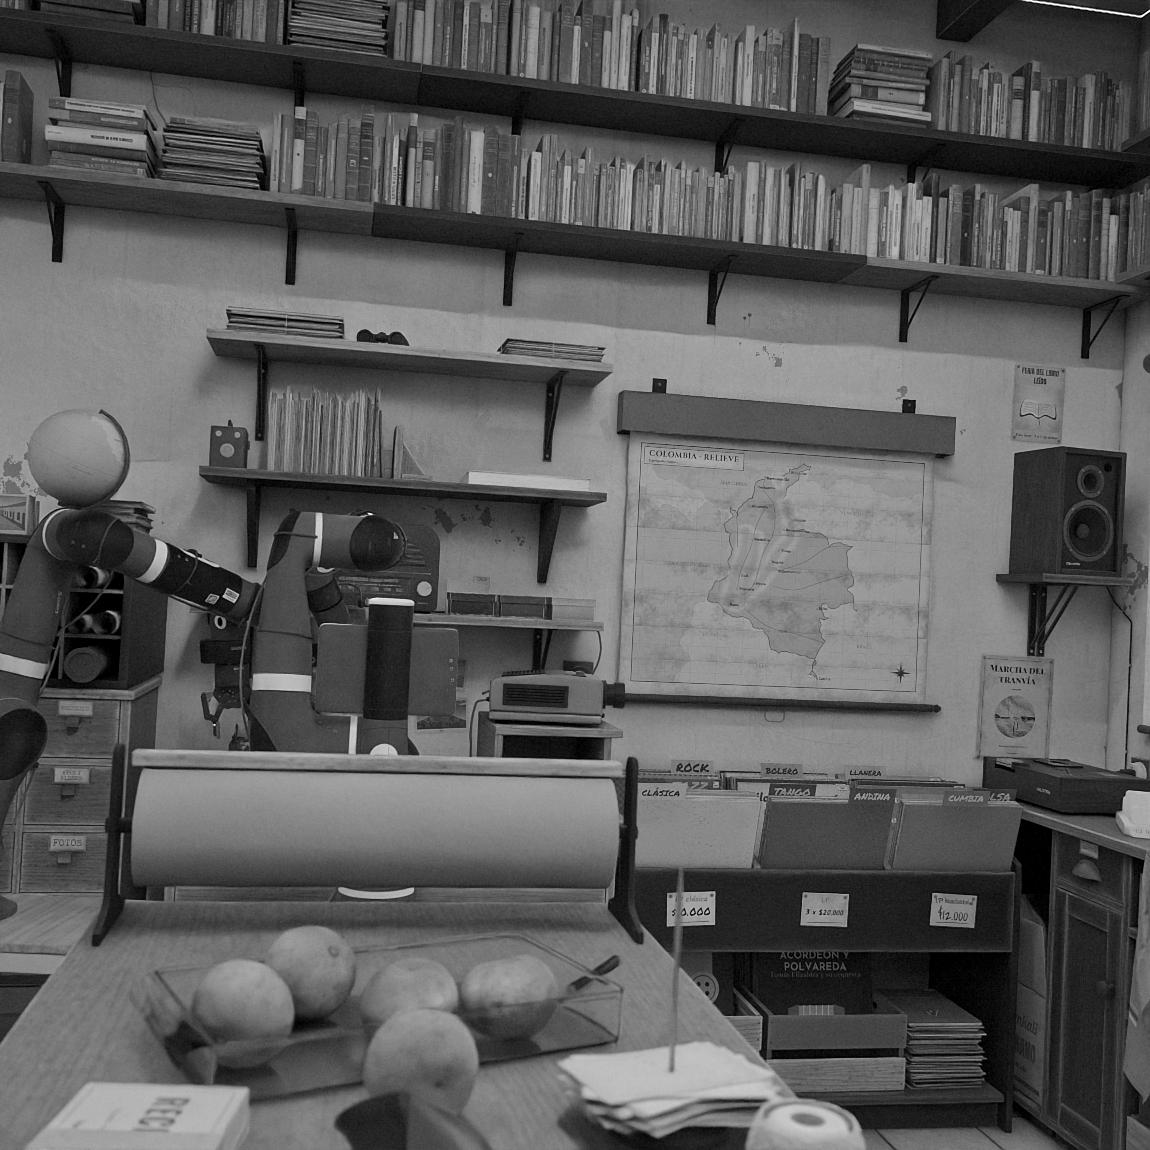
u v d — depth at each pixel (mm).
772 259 3493
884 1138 3233
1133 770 3682
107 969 1220
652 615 3591
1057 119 3655
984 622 3815
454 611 3240
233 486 3406
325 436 3224
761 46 3465
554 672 3068
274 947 1082
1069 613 3867
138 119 3176
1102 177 3793
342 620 2847
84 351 3337
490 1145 872
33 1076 954
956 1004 3591
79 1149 771
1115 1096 2996
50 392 3320
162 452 3372
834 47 3734
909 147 3623
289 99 3439
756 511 3656
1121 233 3670
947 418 3719
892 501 3737
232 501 3405
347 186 3260
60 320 3326
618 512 3604
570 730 2979
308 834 1347
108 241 3349
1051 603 3856
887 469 3736
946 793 3240
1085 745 3875
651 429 3551
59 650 2925
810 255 3462
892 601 3730
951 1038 3361
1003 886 3313
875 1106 3287
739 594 3642
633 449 3592
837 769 3724
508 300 3541
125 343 3356
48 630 2525
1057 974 3251
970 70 3584
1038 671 3843
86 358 3337
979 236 3594
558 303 3575
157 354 3371
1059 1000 3237
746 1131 917
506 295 3540
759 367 3686
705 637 3619
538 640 3551
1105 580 3602
